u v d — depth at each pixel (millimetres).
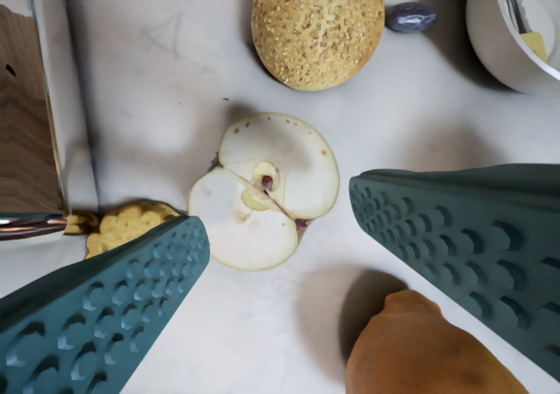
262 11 111
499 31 114
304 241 132
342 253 134
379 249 136
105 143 126
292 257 131
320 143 100
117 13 130
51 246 122
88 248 112
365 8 105
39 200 92
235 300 128
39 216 91
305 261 132
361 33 108
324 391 129
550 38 146
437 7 146
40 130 96
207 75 132
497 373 80
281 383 128
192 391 124
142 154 127
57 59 109
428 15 133
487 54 124
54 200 96
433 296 137
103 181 125
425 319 101
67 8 123
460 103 144
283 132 99
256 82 134
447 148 142
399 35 143
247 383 126
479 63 146
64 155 103
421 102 142
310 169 99
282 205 97
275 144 98
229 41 134
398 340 94
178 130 130
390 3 144
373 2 107
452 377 79
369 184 53
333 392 130
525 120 147
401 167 139
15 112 90
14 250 108
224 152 96
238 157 97
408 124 141
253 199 97
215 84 132
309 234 133
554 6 144
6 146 86
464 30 147
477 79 146
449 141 142
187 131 130
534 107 148
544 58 142
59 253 122
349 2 102
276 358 128
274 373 128
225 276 128
